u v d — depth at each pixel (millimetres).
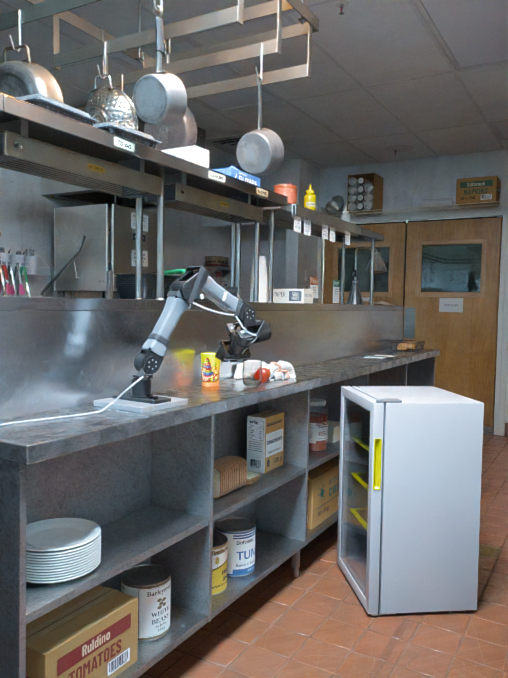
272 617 2404
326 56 3720
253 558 2403
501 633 2326
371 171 6464
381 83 4149
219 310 2510
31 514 1714
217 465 2271
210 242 7106
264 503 2823
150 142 2029
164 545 1838
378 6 3095
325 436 3014
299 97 4448
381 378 4096
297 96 4427
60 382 1791
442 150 5880
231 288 2708
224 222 6798
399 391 2698
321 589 2644
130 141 1844
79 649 1591
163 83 1741
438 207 5973
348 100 4496
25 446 1346
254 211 2689
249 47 2347
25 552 1389
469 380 6074
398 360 3739
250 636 2263
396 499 2396
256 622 2362
